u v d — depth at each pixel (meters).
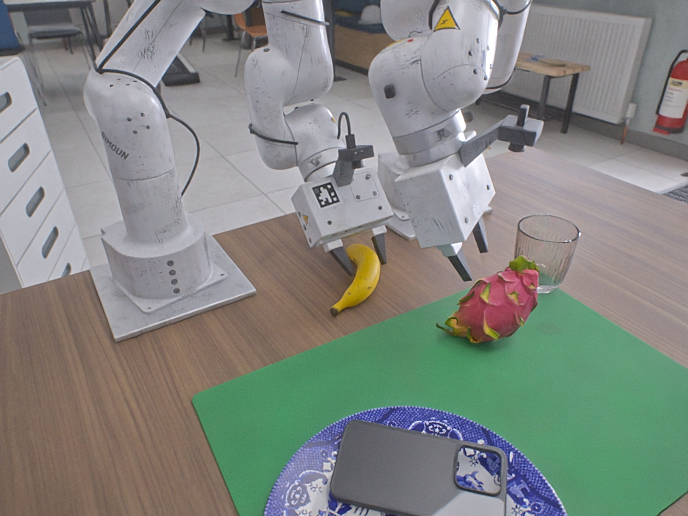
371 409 0.526
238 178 2.931
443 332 0.662
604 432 0.526
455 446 0.475
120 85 0.605
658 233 0.879
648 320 0.683
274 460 0.503
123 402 0.574
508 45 0.730
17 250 1.354
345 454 0.476
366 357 0.624
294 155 0.750
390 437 0.485
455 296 0.727
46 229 1.562
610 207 0.964
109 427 0.545
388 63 0.508
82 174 3.010
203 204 2.652
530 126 0.500
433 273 0.784
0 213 1.288
